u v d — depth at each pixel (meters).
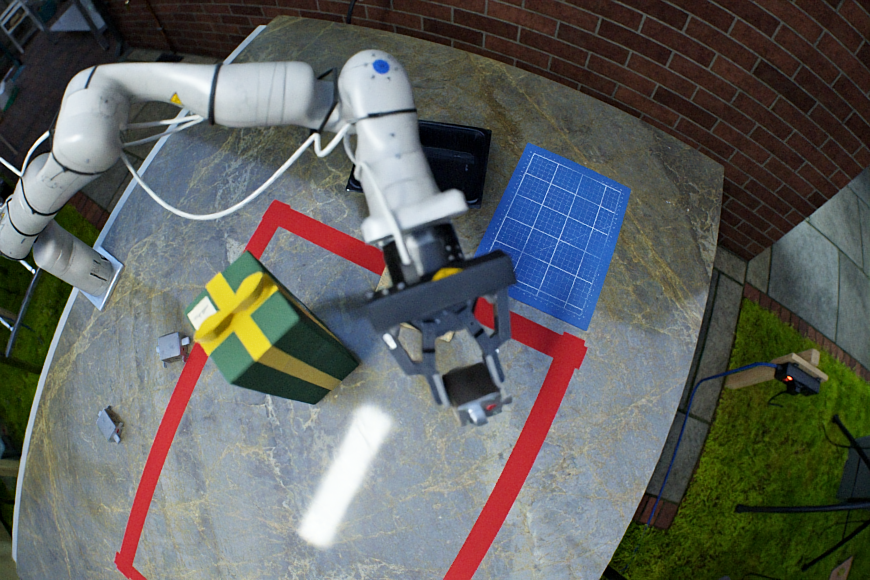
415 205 0.368
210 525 0.597
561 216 0.756
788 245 1.530
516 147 0.807
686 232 0.744
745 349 1.394
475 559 0.581
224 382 0.681
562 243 0.740
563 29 1.070
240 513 0.607
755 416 1.303
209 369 0.688
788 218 1.150
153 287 0.740
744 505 1.175
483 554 0.584
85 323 0.720
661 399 0.650
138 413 0.661
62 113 0.270
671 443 1.307
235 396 0.673
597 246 0.736
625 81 1.130
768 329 1.409
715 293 1.476
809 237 1.541
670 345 0.678
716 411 1.328
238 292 0.408
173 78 0.334
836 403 1.253
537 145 0.808
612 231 0.745
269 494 0.620
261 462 0.638
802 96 0.736
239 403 0.669
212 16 1.618
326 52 0.916
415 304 0.357
